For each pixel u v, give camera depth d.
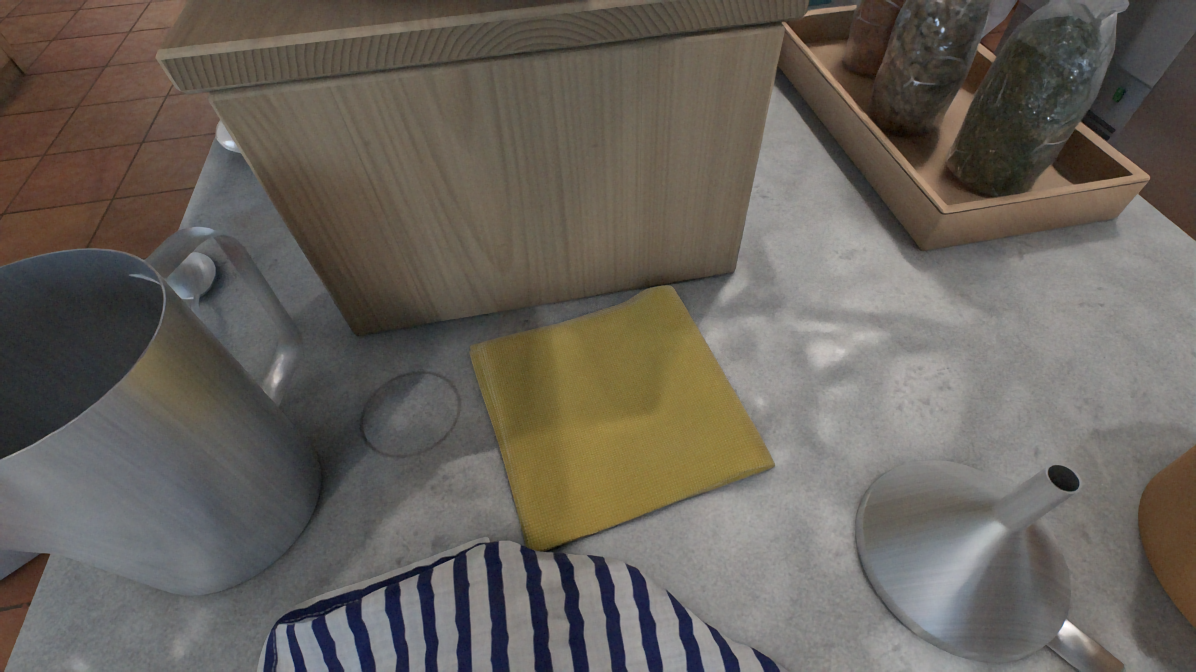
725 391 0.357
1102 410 0.351
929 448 0.338
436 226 0.340
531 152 0.314
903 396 0.361
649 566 0.301
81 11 2.813
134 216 1.834
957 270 0.426
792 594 0.291
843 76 0.586
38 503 0.200
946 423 0.348
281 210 0.311
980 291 0.413
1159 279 0.416
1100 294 0.408
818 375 0.372
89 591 0.300
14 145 2.102
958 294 0.412
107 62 2.481
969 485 0.282
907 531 0.284
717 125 0.325
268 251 0.457
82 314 0.264
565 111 0.299
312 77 0.263
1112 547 0.301
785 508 0.318
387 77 0.268
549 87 0.287
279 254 0.455
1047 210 0.429
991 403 0.356
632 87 0.296
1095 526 0.308
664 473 0.325
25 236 1.787
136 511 0.226
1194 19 1.287
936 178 0.481
